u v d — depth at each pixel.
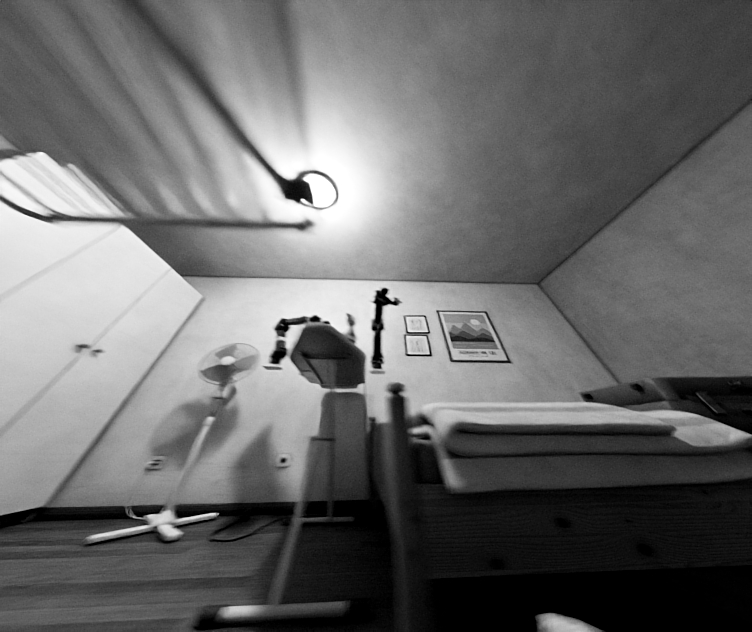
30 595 0.612
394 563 0.748
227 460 1.413
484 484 0.431
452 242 2.211
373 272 2.601
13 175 1.071
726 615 0.519
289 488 1.332
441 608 0.550
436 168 1.600
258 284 2.583
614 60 1.147
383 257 2.386
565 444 0.470
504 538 0.401
